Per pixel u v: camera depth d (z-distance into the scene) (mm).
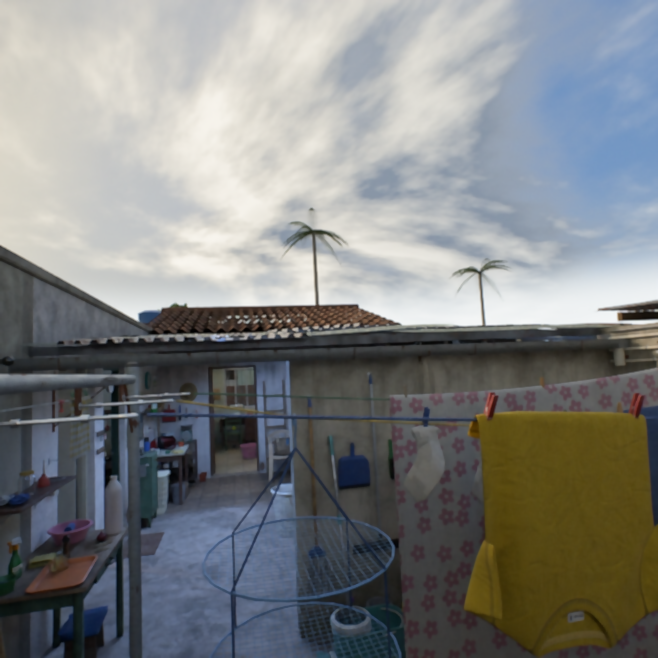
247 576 3924
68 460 4024
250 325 8086
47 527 3068
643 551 835
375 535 3147
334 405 3178
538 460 797
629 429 846
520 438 792
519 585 772
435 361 3379
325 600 3029
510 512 778
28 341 2875
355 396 3217
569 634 782
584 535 802
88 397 2732
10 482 2591
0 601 2226
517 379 3513
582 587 792
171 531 5176
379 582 3120
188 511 5916
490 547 738
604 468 825
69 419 647
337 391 3193
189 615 3330
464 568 1585
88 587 2349
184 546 4696
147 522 5546
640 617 818
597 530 809
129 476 1521
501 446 789
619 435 839
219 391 11363
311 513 3067
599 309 3900
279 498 4821
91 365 2709
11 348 2653
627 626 809
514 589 773
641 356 3464
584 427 825
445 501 1597
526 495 781
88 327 4069
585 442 822
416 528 1563
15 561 2448
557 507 795
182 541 4842
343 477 3089
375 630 2850
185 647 2938
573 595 786
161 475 5854
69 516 3981
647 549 835
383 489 3193
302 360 3089
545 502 790
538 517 783
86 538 3033
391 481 3211
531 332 3699
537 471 794
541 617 773
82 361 2698
